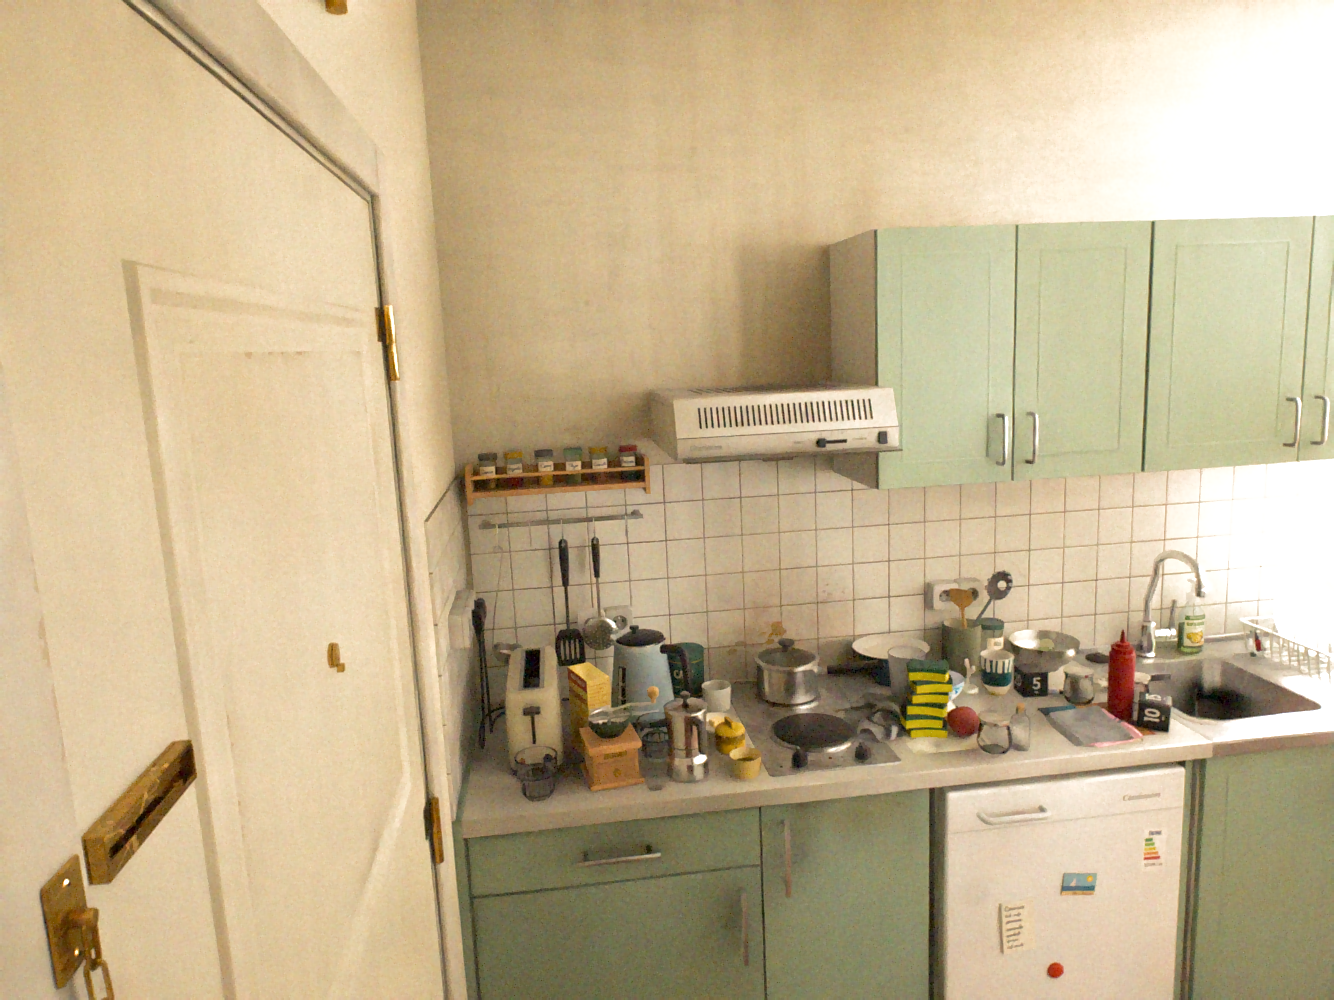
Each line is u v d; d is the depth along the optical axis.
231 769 0.645
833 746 1.995
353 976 0.931
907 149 2.273
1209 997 2.091
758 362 2.310
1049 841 1.950
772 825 1.880
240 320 0.736
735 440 1.854
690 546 2.355
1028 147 2.312
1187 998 2.108
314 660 0.875
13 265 0.426
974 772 1.899
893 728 2.029
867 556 2.422
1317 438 2.179
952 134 2.282
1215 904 2.053
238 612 0.679
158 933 0.527
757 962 1.926
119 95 0.548
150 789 0.504
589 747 1.856
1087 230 2.024
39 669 0.398
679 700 1.908
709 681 2.285
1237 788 2.011
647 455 2.311
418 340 1.758
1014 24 2.258
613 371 2.267
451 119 2.126
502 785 1.909
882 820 1.911
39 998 0.382
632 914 1.872
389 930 1.154
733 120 2.208
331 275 1.072
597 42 2.141
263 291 0.784
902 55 2.235
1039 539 2.478
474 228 2.171
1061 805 1.940
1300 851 2.059
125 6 0.565
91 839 0.450
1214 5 2.315
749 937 1.915
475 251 2.180
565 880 1.841
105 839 0.452
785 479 2.360
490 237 2.179
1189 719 2.083
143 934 0.509
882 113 2.251
